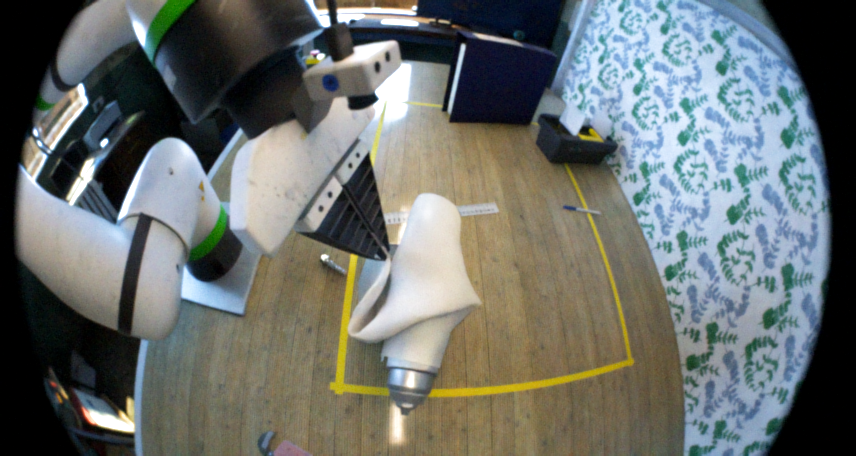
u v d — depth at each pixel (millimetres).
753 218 231
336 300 438
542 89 739
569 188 691
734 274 284
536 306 475
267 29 82
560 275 521
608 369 403
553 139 678
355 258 489
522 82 706
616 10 579
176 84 77
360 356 390
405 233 279
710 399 248
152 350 292
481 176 660
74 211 88
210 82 81
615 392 373
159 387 256
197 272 375
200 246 344
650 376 387
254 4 71
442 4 1299
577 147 672
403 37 1170
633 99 641
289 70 117
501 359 411
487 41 575
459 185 631
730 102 248
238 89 102
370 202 221
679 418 308
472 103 742
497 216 591
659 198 575
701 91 341
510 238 560
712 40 224
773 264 158
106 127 729
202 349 333
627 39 584
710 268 369
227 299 388
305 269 462
